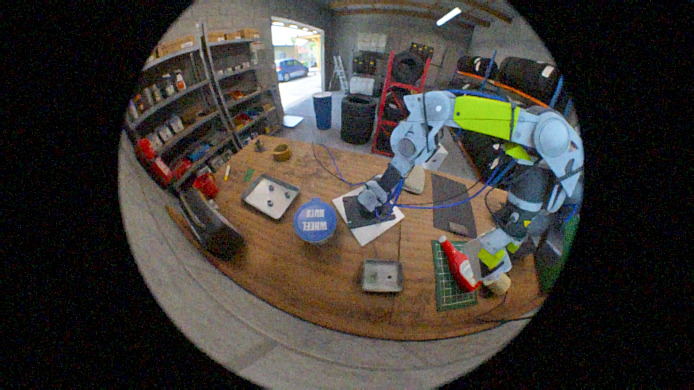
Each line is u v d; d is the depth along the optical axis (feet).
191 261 0.510
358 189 1.799
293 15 6.185
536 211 0.292
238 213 1.404
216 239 0.792
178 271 0.301
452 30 8.347
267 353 0.199
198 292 0.295
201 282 0.387
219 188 1.617
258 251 1.146
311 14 7.691
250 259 1.072
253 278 0.913
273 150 2.074
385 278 1.081
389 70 4.304
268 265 1.070
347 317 0.801
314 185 1.830
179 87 2.202
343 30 11.484
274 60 6.923
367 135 7.224
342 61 14.253
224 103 4.043
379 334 0.577
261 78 6.606
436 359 0.258
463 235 1.375
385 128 6.354
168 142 2.323
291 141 2.553
